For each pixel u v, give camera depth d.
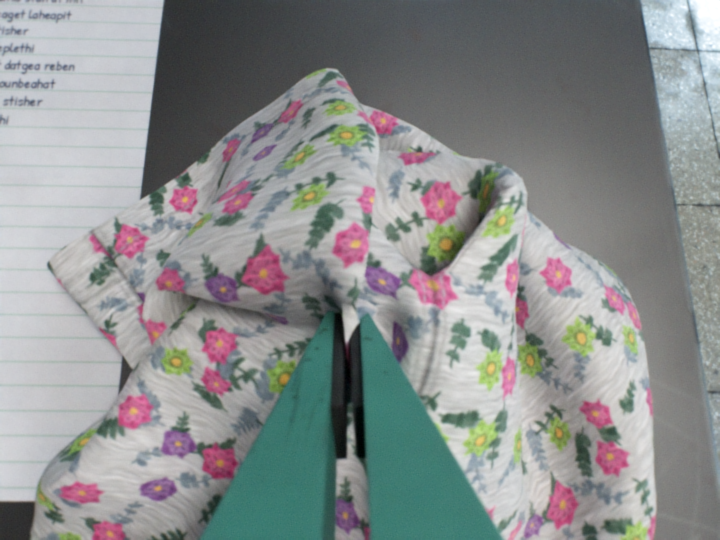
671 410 0.172
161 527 0.142
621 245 0.186
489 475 0.123
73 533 0.145
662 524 0.163
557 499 0.156
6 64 0.190
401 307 0.113
